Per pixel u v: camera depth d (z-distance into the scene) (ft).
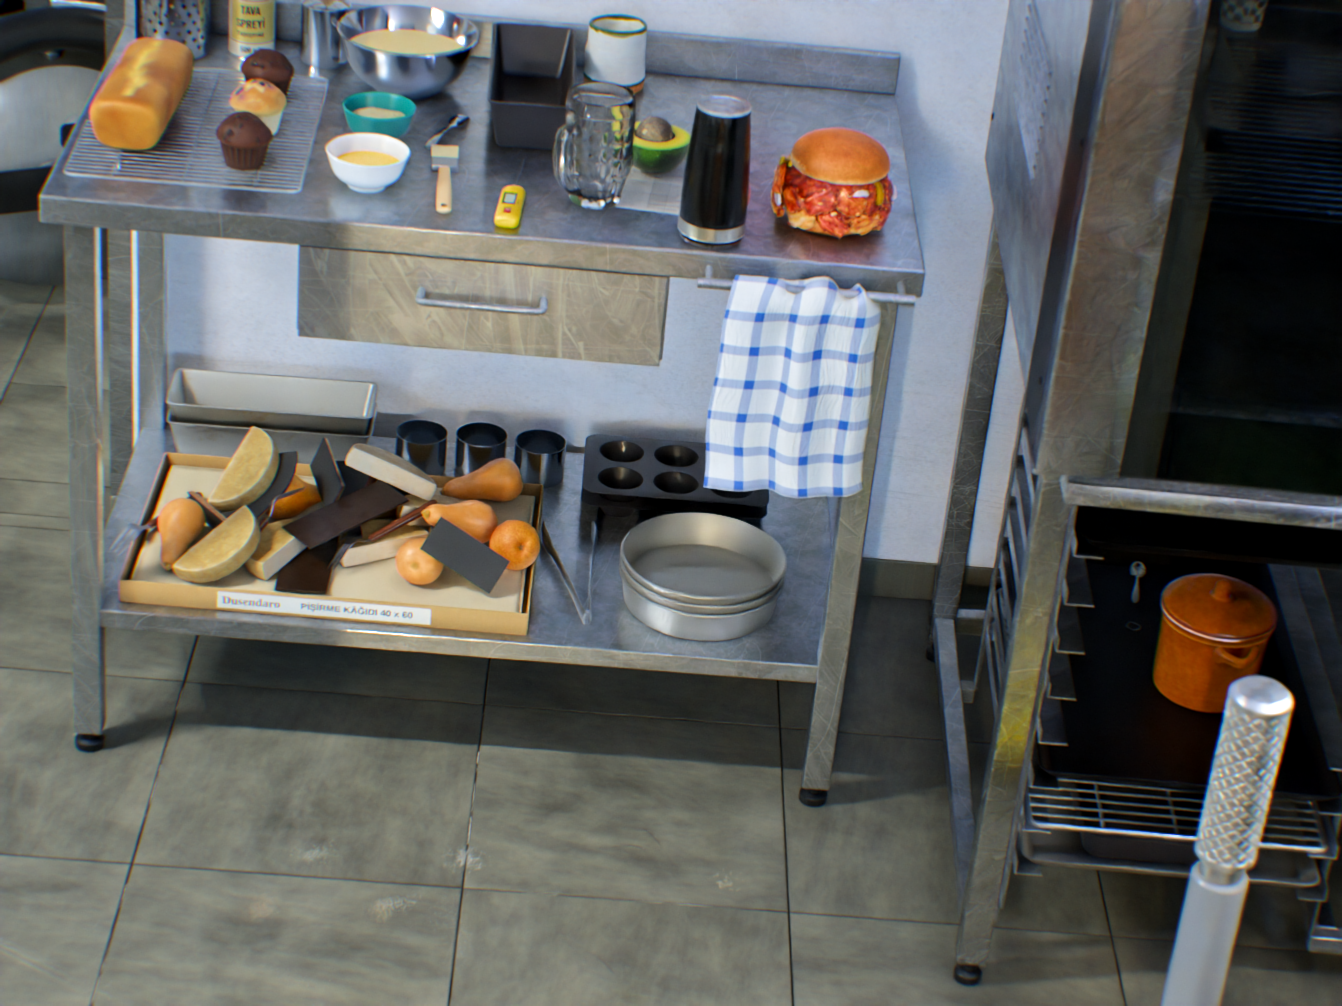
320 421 13.977
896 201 12.495
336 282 11.937
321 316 12.017
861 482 12.149
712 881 12.791
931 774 13.699
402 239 11.796
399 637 12.911
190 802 12.940
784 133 13.070
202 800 12.962
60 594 14.370
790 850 13.051
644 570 13.394
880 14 13.508
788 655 13.049
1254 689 9.066
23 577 14.478
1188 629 12.333
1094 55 10.339
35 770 13.042
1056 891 12.968
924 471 14.753
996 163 13.037
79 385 12.246
